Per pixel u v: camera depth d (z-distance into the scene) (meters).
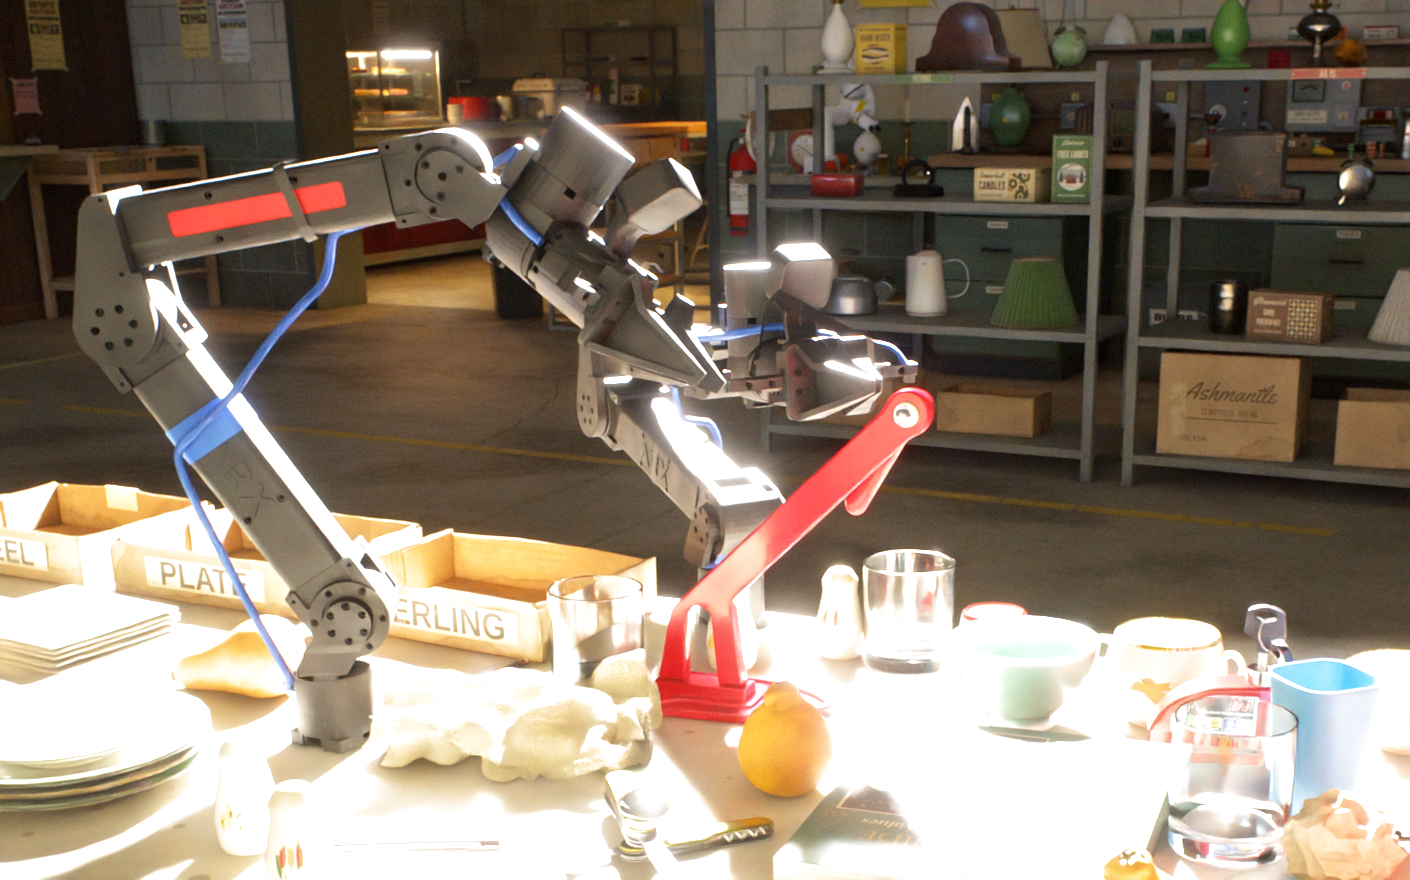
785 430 5.964
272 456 1.309
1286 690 1.181
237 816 1.167
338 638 1.324
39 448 6.269
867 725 1.397
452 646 1.598
